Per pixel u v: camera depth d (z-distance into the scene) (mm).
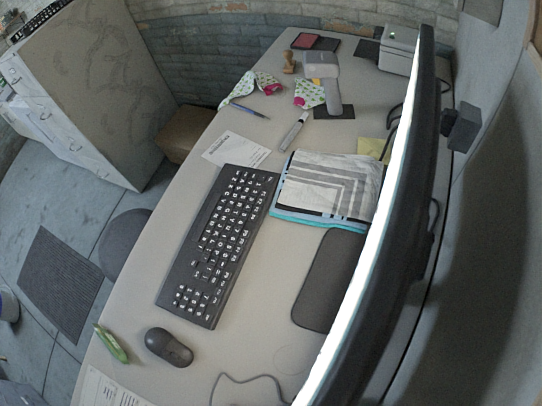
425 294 515
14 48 747
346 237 581
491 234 316
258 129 753
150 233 660
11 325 1495
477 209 399
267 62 886
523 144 260
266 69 868
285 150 699
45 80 911
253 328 536
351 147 690
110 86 1298
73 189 1978
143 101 1574
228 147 738
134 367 515
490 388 153
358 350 142
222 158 724
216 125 781
